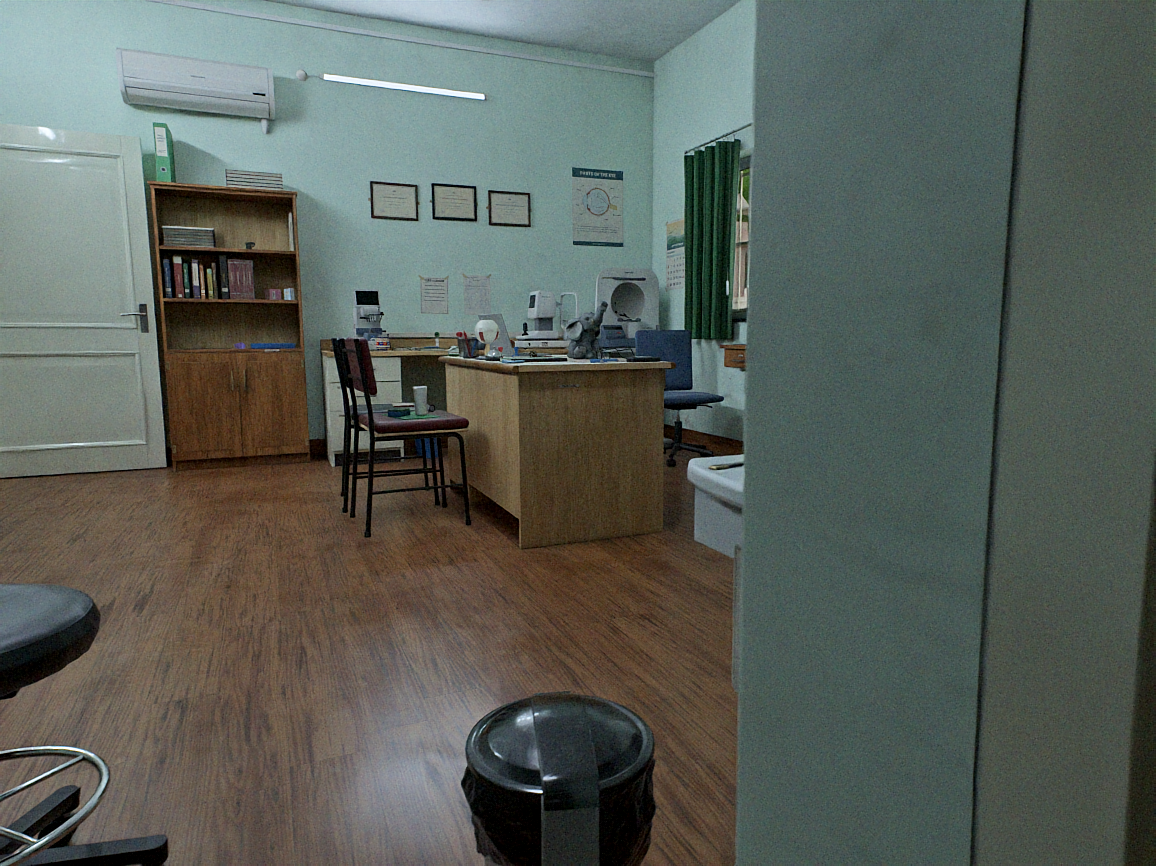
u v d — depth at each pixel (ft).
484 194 18.800
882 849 1.058
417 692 6.068
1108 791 0.757
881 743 1.047
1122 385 0.721
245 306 16.924
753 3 16.123
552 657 6.700
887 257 0.988
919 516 0.962
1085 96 0.740
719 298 17.145
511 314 19.420
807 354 1.142
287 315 17.278
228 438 16.210
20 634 3.256
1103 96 0.725
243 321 16.943
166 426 16.677
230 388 16.126
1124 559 0.728
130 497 13.478
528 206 19.213
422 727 5.532
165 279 15.583
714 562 9.446
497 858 3.245
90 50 15.419
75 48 15.323
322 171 17.308
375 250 17.947
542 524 10.151
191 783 4.889
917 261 0.944
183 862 4.170
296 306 17.330
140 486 14.450
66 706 5.926
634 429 10.529
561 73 19.214
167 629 7.427
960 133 0.880
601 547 10.128
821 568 1.139
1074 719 0.783
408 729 5.506
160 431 16.269
